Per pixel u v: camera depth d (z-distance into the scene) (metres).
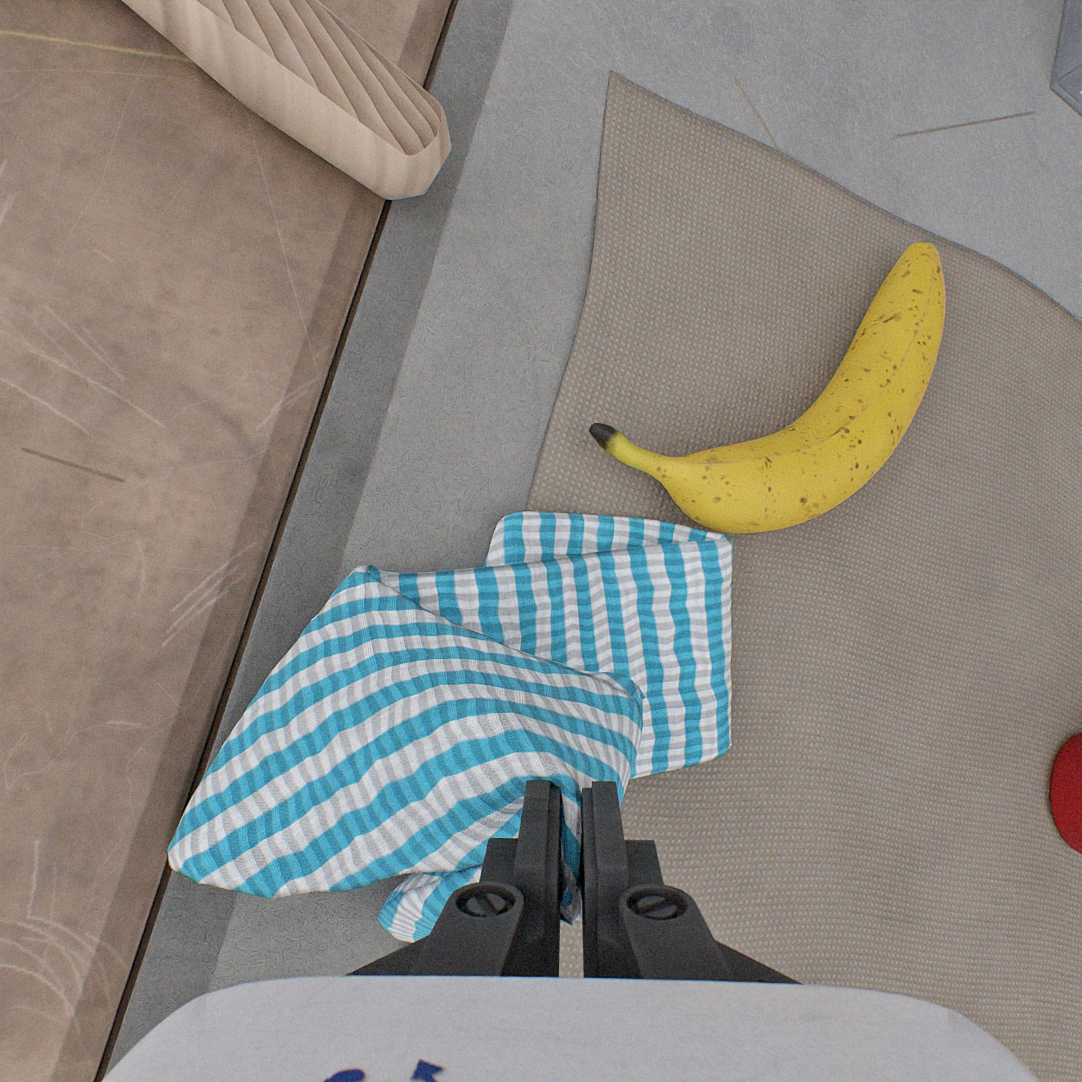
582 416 0.277
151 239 0.226
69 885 0.204
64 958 0.202
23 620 0.205
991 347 0.372
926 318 0.308
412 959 0.120
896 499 0.337
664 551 0.269
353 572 0.232
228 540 0.227
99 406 0.217
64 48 0.221
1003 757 0.350
